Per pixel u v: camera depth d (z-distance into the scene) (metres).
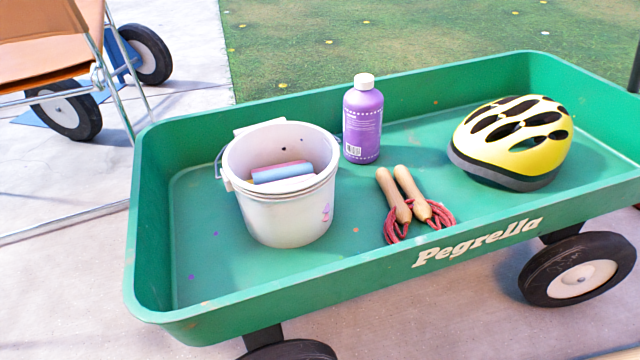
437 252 0.478
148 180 0.575
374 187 0.659
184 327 0.400
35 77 0.624
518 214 0.458
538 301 0.690
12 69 0.611
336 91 0.733
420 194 0.603
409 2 2.290
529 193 0.632
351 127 0.659
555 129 0.603
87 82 1.581
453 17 2.047
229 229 0.596
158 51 1.411
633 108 0.666
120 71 1.365
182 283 0.522
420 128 0.796
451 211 0.607
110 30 1.391
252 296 0.384
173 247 0.571
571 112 0.778
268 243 0.561
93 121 1.156
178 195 0.662
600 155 0.703
